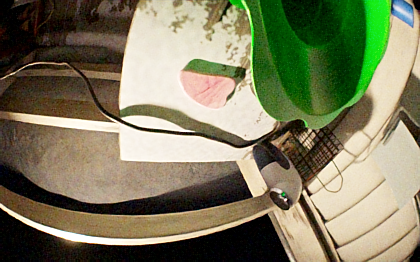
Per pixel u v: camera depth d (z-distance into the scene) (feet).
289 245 1.202
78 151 1.582
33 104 0.667
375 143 0.652
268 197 0.976
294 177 0.834
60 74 1.250
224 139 0.911
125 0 1.582
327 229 0.869
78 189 1.583
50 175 1.249
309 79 0.231
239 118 0.817
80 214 0.406
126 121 0.574
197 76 0.543
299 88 0.208
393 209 0.350
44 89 1.283
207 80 0.569
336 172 0.974
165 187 2.653
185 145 0.836
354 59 0.223
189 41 0.450
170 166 2.511
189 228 0.623
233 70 0.589
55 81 1.462
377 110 0.651
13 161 0.724
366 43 0.183
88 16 1.442
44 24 0.884
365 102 0.749
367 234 0.481
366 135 0.750
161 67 0.486
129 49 0.396
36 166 1.077
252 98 0.739
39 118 0.690
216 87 0.606
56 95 1.442
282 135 1.140
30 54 0.904
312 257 0.822
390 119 0.526
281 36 0.171
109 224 0.459
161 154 0.826
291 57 0.198
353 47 0.211
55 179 1.309
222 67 0.565
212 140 0.847
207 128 0.793
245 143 1.025
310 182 1.182
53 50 1.365
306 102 0.215
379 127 0.642
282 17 0.165
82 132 1.646
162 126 0.683
